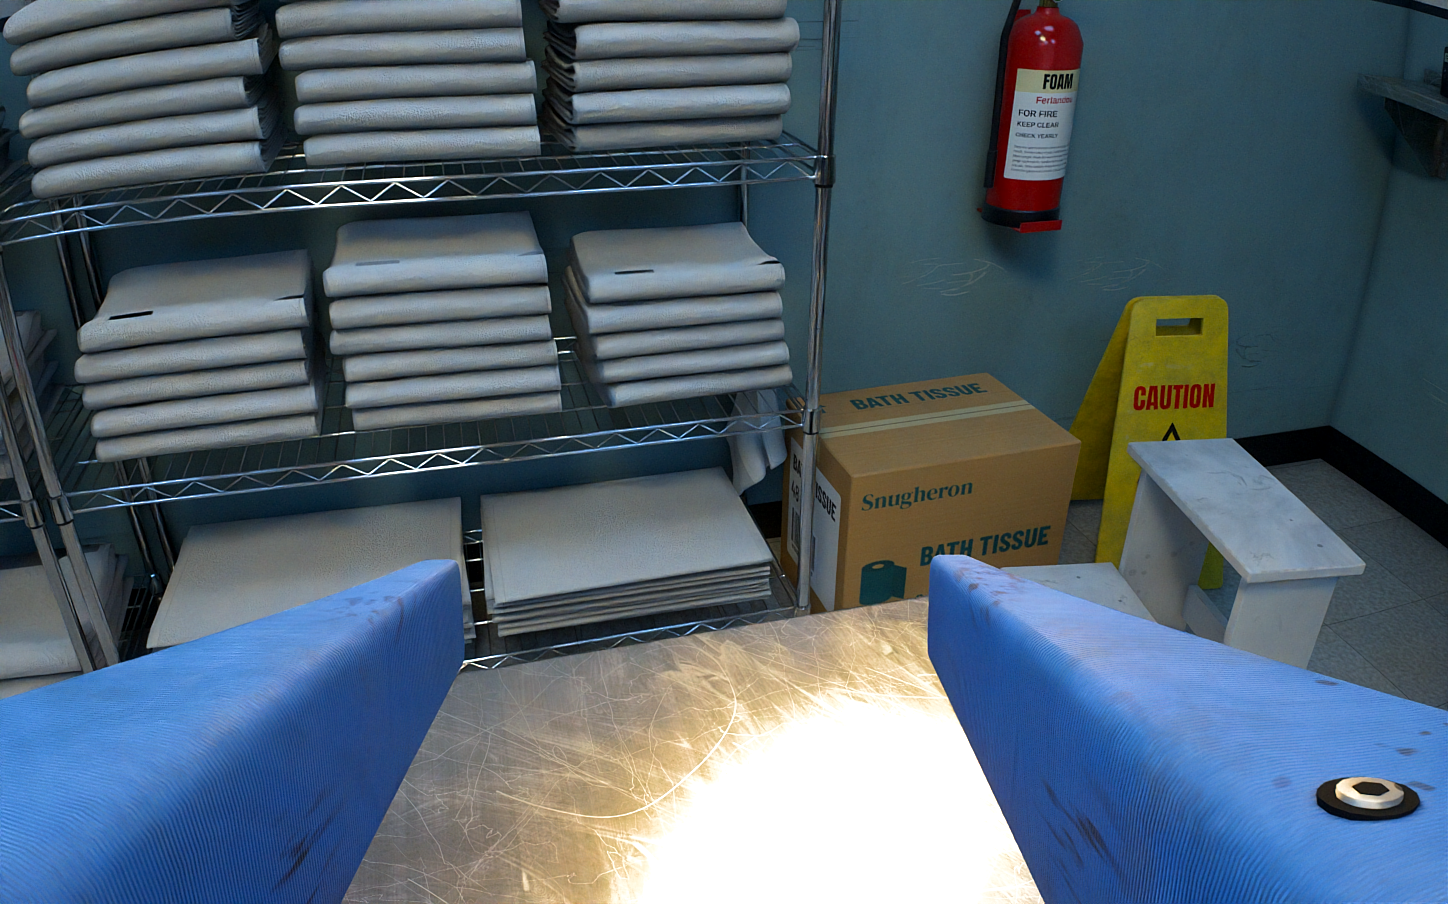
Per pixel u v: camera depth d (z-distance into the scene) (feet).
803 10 6.152
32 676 5.407
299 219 5.958
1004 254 7.291
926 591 6.586
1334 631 6.887
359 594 0.277
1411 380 7.986
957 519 6.377
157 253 5.829
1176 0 6.724
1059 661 0.217
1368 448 8.544
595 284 5.308
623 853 1.729
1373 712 0.172
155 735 0.167
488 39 4.588
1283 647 5.012
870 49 6.365
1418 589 7.288
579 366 6.836
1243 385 8.461
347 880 0.226
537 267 5.129
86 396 4.845
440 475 6.947
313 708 0.209
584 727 1.993
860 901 1.646
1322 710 0.175
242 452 6.516
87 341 4.699
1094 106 6.939
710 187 6.503
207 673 0.203
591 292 5.298
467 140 4.764
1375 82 6.883
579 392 6.925
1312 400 8.757
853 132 6.584
